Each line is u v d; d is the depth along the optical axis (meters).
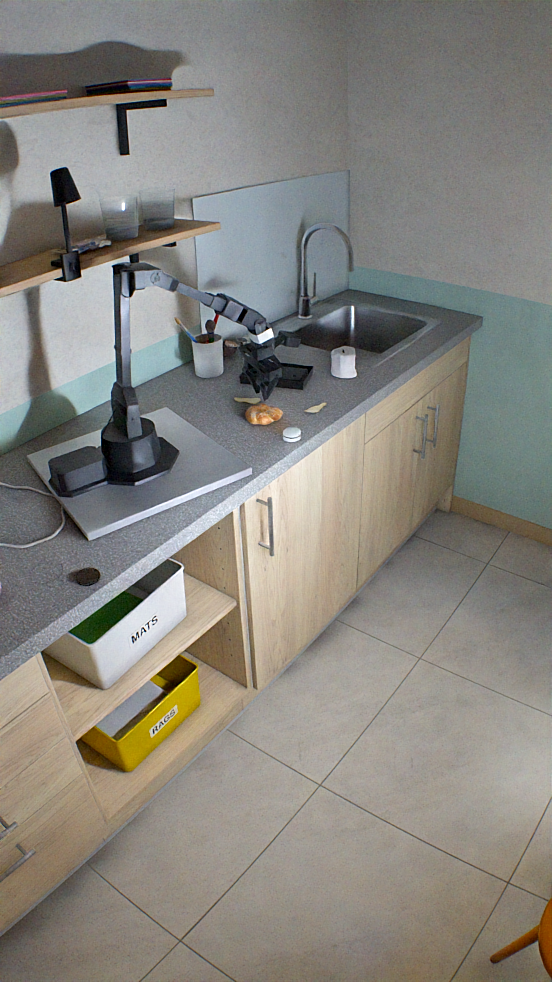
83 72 1.409
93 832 1.413
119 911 1.406
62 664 1.496
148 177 1.699
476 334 2.450
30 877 1.260
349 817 1.651
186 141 1.761
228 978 1.258
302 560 1.852
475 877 1.459
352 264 2.160
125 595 1.669
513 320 2.329
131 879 1.489
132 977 1.250
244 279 2.150
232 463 1.486
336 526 1.965
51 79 1.348
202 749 1.851
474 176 2.168
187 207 1.854
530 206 2.094
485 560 2.577
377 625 2.298
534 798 1.647
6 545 1.263
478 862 1.496
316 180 2.296
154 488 1.407
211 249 1.979
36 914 1.377
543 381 2.358
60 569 1.206
